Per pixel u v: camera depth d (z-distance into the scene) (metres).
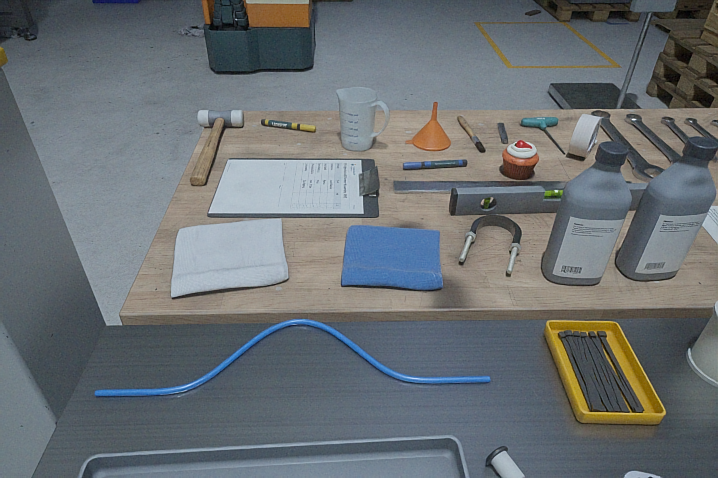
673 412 0.644
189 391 0.660
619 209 0.760
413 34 4.918
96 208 2.575
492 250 0.924
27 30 4.612
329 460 0.584
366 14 5.460
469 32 4.981
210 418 0.630
